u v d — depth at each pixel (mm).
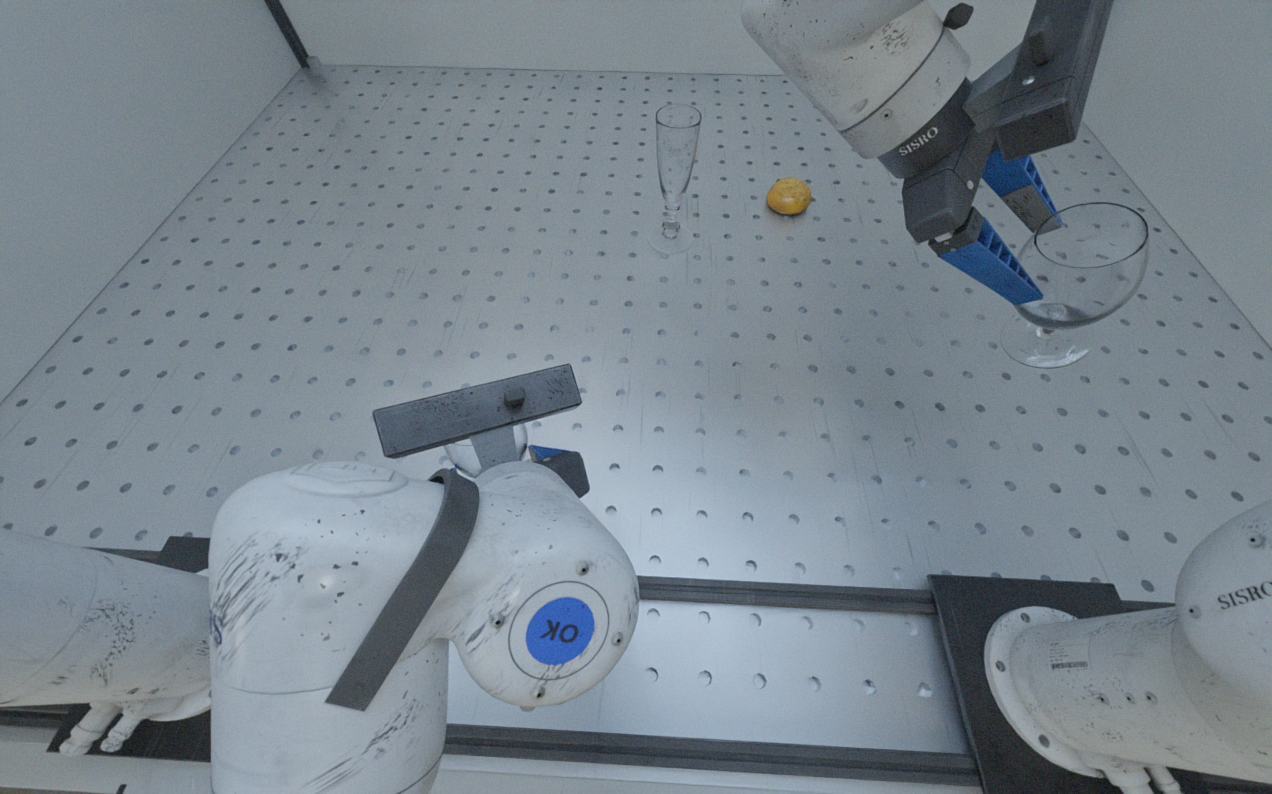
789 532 500
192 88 803
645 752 388
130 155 714
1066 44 237
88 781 393
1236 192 676
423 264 715
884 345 633
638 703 420
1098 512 512
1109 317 660
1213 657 205
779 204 762
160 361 618
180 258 721
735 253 728
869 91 280
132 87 713
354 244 738
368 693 147
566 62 1023
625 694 423
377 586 147
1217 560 210
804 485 528
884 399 588
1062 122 228
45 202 618
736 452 550
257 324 652
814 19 251
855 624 464
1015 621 422
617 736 391
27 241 602
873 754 384
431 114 940
